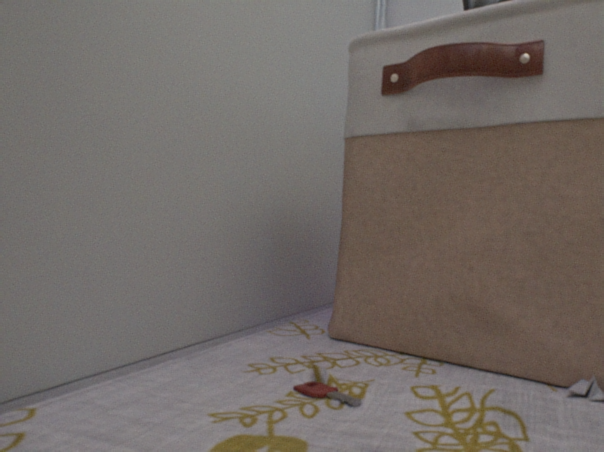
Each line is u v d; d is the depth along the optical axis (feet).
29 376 1.018
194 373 1.225
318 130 2.382
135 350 1.296
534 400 1.023
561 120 1.345
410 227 1.580
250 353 1.453
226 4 1.632
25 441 0.805
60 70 1.063
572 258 1.296
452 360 1.455
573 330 1.278
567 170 1.324
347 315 1.675
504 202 1.413
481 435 0.940
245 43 1.748
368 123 1.704
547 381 1.303
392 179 1.627
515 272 1.370
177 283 1.445
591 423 0.961
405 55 1.640
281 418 0.968
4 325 0.965
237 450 0.818
